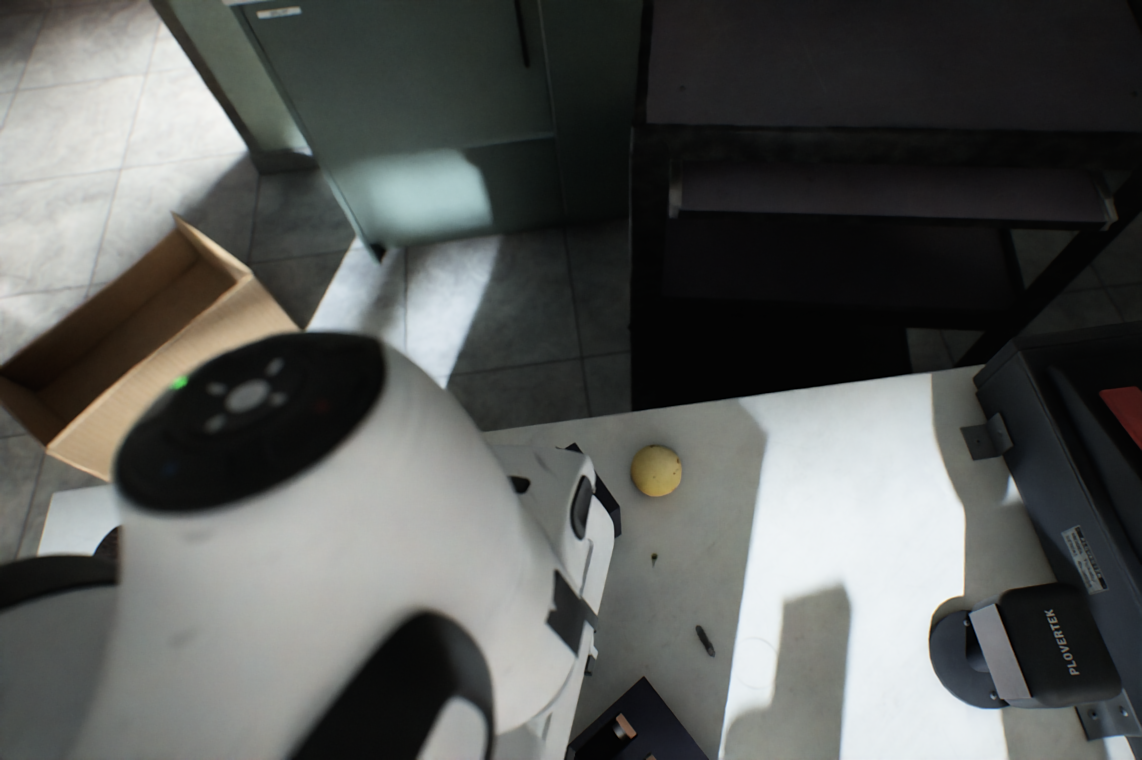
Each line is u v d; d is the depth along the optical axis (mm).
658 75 878
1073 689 489
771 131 816
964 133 795
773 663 671
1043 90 826
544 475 314
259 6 1335
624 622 697
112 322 2005
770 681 664
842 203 877
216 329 1718
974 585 693
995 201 864
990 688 643
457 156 1738
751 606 697
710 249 1217
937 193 875
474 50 1477
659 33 916
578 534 304
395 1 1359
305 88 1509
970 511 728
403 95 1556
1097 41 860
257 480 148
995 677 560
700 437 785
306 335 188
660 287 1120
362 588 163
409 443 170
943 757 626
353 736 154
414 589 178
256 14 1348
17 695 167
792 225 1231
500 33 1449
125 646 149
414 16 1392
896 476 750
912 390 797
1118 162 809
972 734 633
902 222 874
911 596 692
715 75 872
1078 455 640
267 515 146
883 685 656
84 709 161
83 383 1947
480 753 192
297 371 173
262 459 151
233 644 147
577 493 307
